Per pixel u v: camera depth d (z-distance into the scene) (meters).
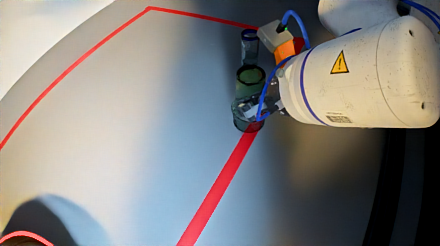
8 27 0.608
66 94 0.663
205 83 0.664
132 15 0.944
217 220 0.437
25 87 0.705
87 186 0.479
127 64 0.732
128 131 0.570
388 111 0.192
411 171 0.472
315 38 0.792
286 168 0.500
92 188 0.477
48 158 0.522
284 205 0.451
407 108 0.172
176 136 0.558
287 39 0.345
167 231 0.424
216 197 0.466
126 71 0.711
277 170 0.498
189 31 0.833
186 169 0.506
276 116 0.586
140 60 0.741
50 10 0.775
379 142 0.528
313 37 0.796
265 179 0.487
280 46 0.343
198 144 0.543
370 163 0.495
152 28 0.861
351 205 0.440
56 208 0.441
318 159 0.510
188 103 0.620
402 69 0.164
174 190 0.477
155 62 0.730
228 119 0.585
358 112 0.226
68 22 0.889
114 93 0.654
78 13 0.917
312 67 0.269
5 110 0.639
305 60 0.287
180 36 0.815
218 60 0.724
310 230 0.417
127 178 0.493
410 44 0.162
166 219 0.439
